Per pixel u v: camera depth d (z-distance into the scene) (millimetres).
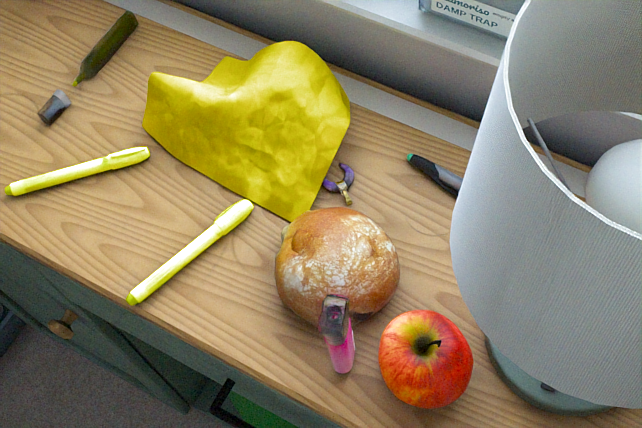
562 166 715
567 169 713
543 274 379
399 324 600
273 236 709
